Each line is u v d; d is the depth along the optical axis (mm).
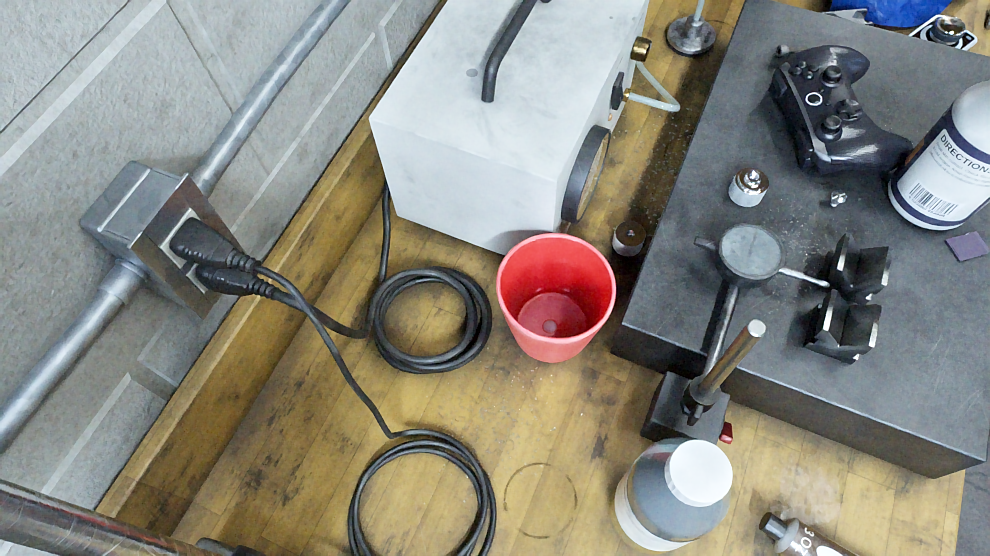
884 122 675
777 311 583
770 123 679
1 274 385
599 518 584
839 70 635
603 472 602
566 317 664
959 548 1366
